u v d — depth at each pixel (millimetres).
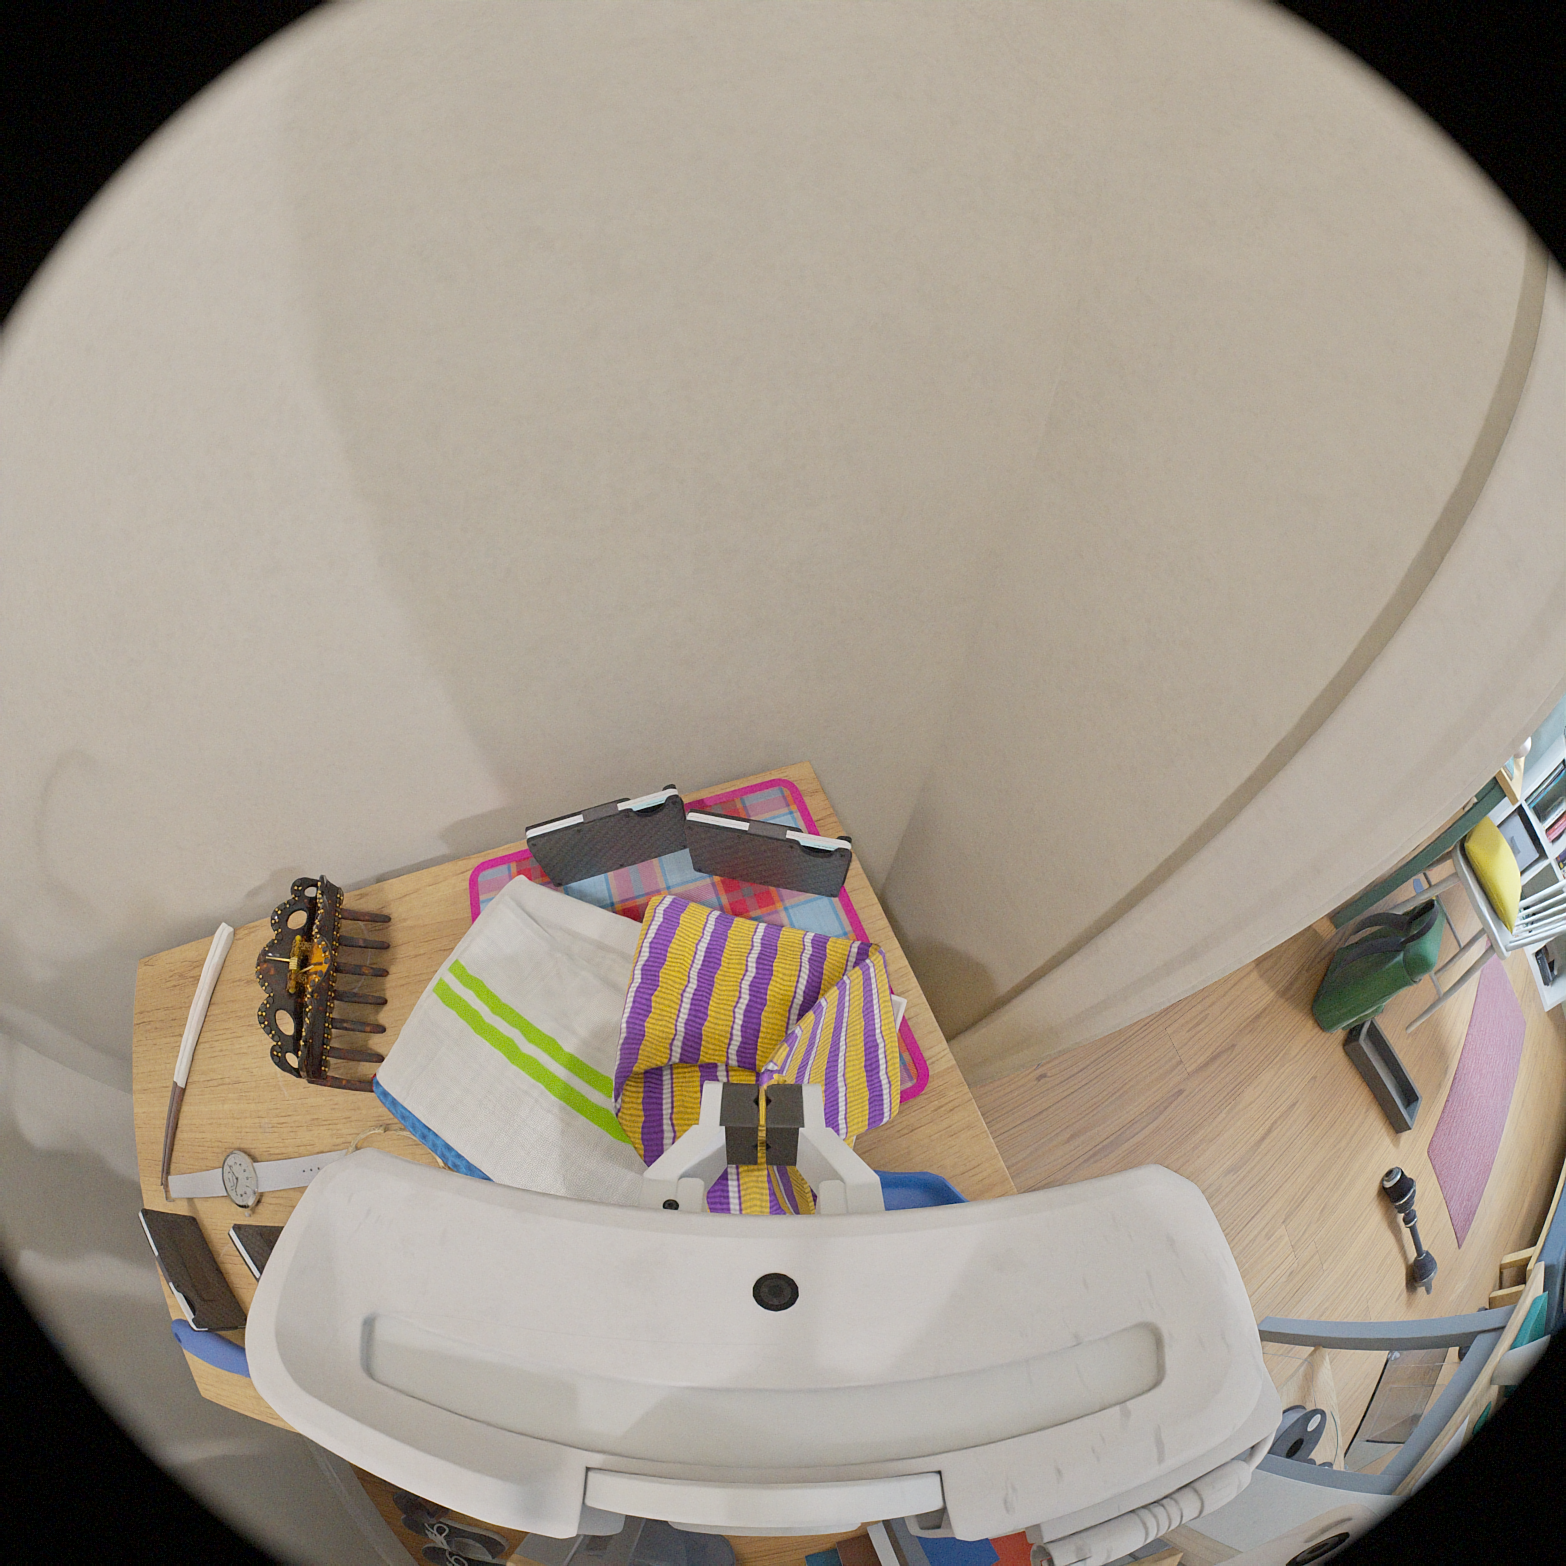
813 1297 74
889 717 417
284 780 237
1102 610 262
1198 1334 53
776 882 323
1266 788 181
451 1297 61
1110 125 95
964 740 434
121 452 71
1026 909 409
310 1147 207
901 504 267
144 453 80
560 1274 72
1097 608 265
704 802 360
